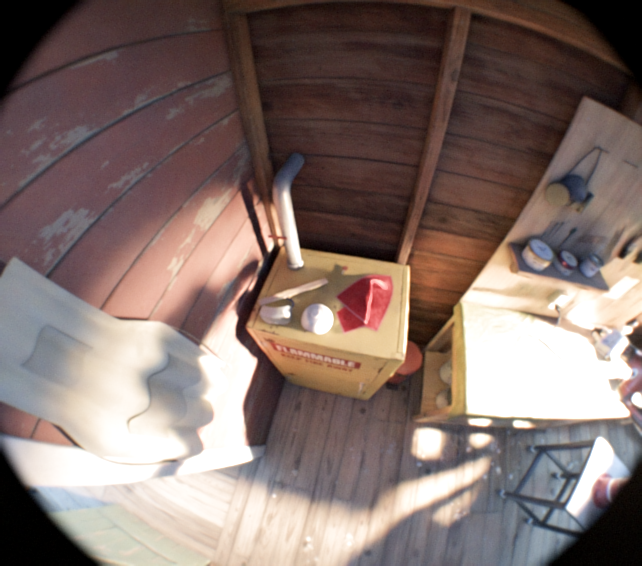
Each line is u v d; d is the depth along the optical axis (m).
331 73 0.595
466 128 0.617
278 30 0.511
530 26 0.309
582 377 0.818
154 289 0.493
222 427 0.881
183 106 0.449
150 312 0.487
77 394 0.271
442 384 1.506
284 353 1.067
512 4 0.276
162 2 0.275
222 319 0.817
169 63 0.365
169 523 1.070
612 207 0.515
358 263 1.080
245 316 0.998
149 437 0.420
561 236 0.683
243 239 0.880
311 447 1.476
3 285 0.157
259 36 0.531
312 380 1.446
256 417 1.277
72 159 0.254
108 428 0.317
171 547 0.903
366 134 0.732
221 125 0.603
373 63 0.547
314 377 1.352
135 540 0.801
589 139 0.415
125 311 0.415
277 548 1.034
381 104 0.638
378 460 1.398
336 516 1.174
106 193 0.332
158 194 0.456
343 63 0.565
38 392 0.197
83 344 0.277
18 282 0.180
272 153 0.875
